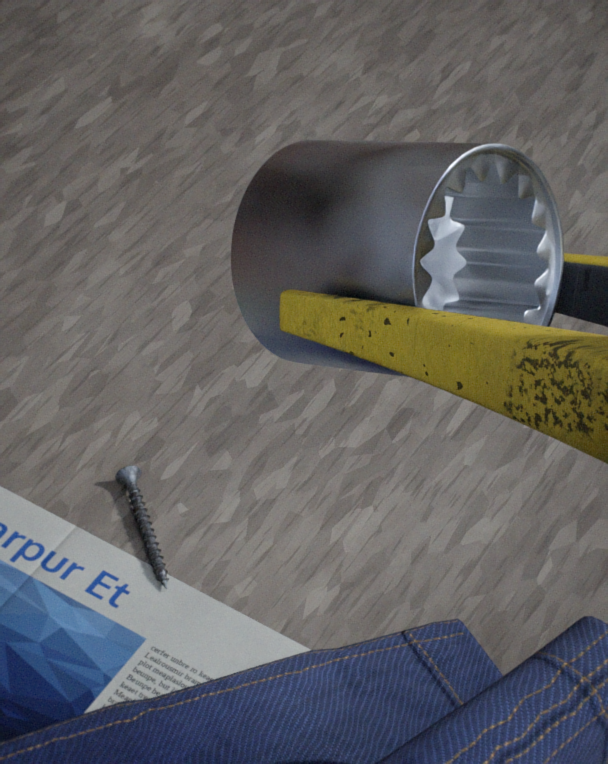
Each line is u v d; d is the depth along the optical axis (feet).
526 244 1.216
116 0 2.823
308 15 2.848
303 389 2.303
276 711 1.957
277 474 2.202
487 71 2.797
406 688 1.996
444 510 2.191
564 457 2.269
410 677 2.007
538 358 1.023
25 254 2.417
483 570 2.134
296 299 1.152
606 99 2.780
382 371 1.204
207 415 2.256
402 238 1.124
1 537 2.093
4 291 2.366
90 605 2.041
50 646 1.999
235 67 2.739
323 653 2.020
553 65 2.825
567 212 2.590
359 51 2.798
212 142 2.615
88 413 2.238
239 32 2.800
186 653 2.011
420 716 1.973
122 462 2.190
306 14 2.850
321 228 1.168
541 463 2.259
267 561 2.111
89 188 2.520
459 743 1.667
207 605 2.058
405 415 2.290
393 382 2.327
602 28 2.906
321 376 2.321
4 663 1.978
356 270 1.148
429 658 2.028
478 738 1.671
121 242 2.452
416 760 1.658
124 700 1.961
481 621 2.084
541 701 1.696
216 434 2.236
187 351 2.327
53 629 2.014
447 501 2.201
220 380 2.298
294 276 1.184
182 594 2.065
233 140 2.622
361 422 2.274
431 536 2.161
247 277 1.212
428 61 2.799
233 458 2.212
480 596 2.108
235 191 2.547
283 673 1.995
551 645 1.748
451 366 1.076
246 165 2.588
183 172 2.563
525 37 2.868
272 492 2.182
